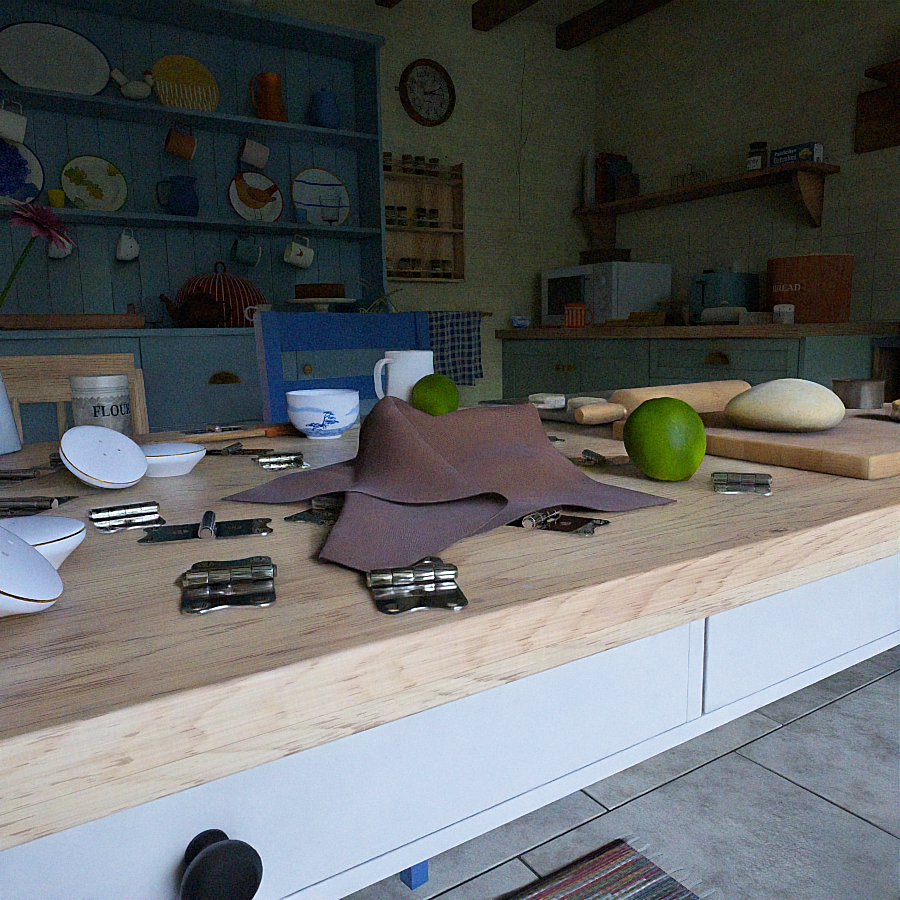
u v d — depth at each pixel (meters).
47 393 1.245
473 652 0.361
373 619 0.359
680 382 2.702
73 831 0.307
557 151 3.613
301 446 0.918
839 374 2.408
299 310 2.990
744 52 2.999
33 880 0.301
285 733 0.312
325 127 2.812
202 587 0.403
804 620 0.584
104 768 0.274
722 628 0.528
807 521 0.524
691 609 0.447
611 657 0.470
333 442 0.947
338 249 3.048
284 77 2.847
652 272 3.234
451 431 0.674
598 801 1.469
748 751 1.627
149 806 0.323
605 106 3.645
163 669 0.309
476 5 3.230
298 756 0.359
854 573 0.616
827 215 2.774
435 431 0.667
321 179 2.965
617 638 0.415
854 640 0.629
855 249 2.701
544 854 1.318
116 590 0.407
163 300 2.366
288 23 2.621
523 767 0.440
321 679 0.318
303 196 2.921
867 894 1.212
